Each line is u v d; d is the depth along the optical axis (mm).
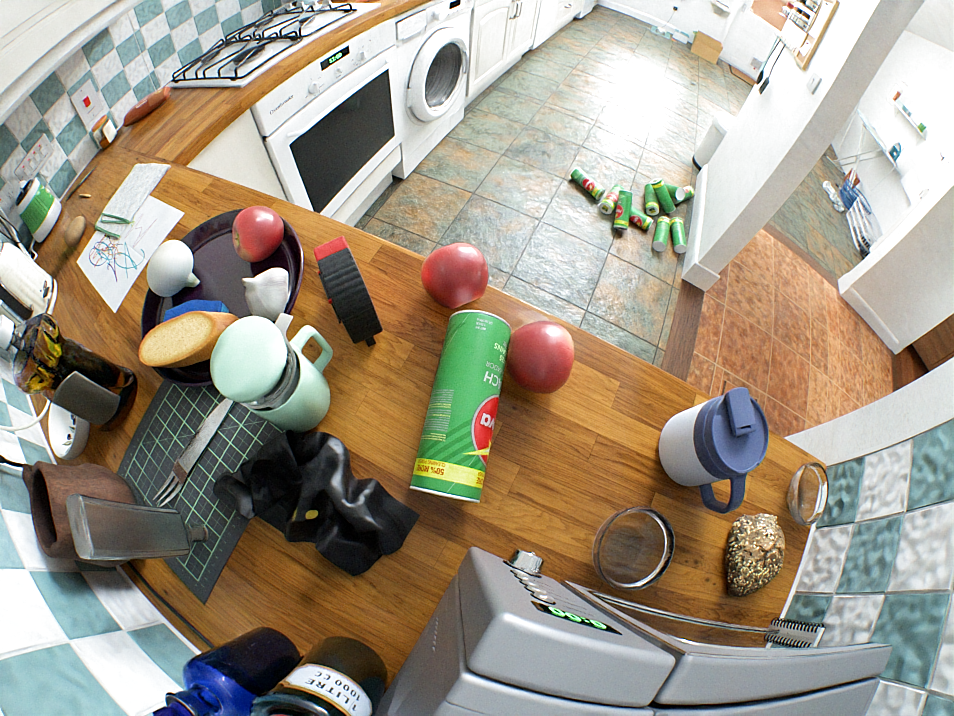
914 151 1148
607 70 2350
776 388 1448
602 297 1540
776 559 317
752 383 1448
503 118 1948
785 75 843
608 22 2928
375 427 400
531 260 1581
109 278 443
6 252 230
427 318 450
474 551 311
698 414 343
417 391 417
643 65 2499
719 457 301
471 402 351
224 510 345
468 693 110
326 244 370
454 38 1241
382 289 460
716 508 332
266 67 670
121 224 482
